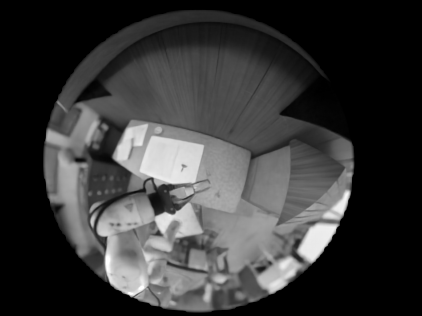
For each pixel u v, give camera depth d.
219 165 0.463
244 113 0.237
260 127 0.259
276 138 0.258
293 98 0.079
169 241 0.294
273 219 1.001
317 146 0.109
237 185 0.436
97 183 0.551
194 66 0.122
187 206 0.586
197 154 0.479
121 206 0.086
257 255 0.771
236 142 0.467
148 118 0.507
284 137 0.221
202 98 0.242
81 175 0.389
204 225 1.078
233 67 0.099
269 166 0.323
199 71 0.136
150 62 0.101
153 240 0.275
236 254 0.862
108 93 0.196
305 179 0.102
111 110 0.432
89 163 0.433
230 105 0.231
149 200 0.134
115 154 0.500
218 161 0.468
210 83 0.170
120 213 0.077
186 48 0.068
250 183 0.450
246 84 0.131
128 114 0.488
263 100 0.149
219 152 0.479
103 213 0.055
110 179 0.792
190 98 0.256
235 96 0.186
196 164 0.467
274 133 0.241
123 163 0.480
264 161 0.377
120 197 0.097
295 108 0.085
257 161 0.451
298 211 0.087
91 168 0.447
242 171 0.452
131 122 0.561
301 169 0.124
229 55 0.071
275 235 0.874
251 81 0.115
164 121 0.503
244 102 0.193
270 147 0.341
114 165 0.847
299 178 0.125
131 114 0.482
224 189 0.434
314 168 0.077
